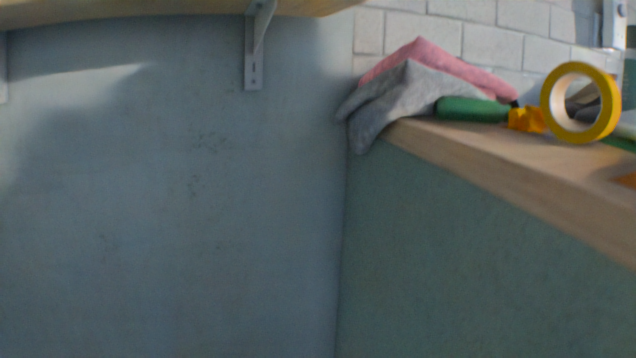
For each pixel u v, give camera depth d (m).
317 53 0.560
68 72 0.467
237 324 0.651
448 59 0.456
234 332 0.654
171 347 0.629
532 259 0.242
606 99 0.311
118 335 0.595
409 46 0.477
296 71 0.559
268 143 0.578
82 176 0.512
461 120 0.450
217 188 0.575
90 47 0.468
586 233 0.196
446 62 0.455
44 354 0.563
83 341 0.580
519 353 0.246
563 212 0.215
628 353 0.154
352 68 0.579
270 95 0.559
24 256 0.512
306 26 0.544
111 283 0.568
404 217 0.432
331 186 0.625
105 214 0.537
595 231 0.189
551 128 0.370
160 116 0.524
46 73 0.457
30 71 0.447
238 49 0.528
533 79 0.678
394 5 0.567
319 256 0.655
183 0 0.370
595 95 0.681
